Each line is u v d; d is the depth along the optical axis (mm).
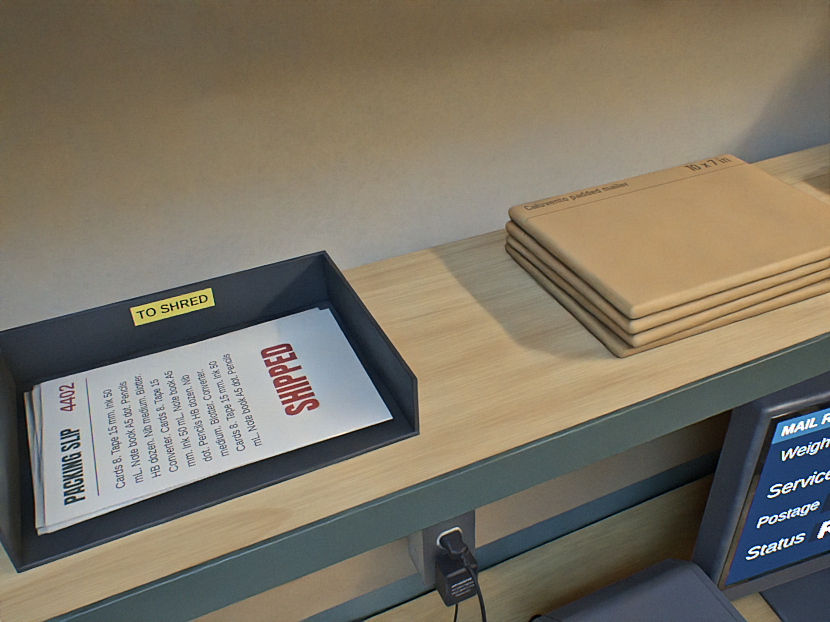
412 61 680
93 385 543
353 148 700
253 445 489
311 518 456
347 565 937
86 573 429
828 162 833
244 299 604
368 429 511
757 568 937
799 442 809
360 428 500
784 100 904
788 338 583
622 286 562
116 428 506
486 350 582
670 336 575
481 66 711
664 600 884
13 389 546
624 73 785
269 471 483
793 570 976
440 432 512
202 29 592
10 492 450
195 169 648
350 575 950
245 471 483
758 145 926
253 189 680
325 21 629
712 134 884
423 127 719
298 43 629
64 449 491
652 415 530
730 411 1127
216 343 579
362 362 569
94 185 620
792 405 772
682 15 777
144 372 553
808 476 854
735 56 836
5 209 601
